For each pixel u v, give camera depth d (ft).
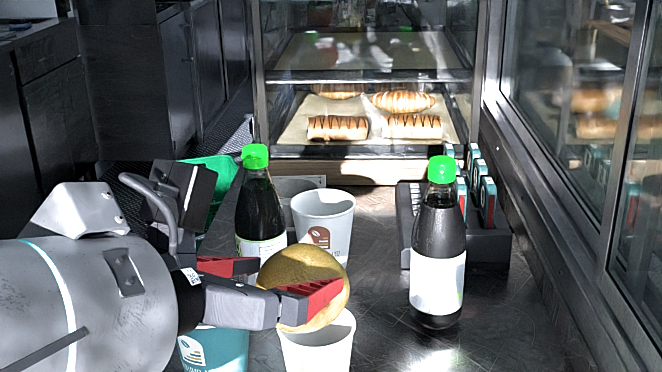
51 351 1.018
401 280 2.940
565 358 2.413
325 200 3.016
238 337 2.131
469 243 2.955
